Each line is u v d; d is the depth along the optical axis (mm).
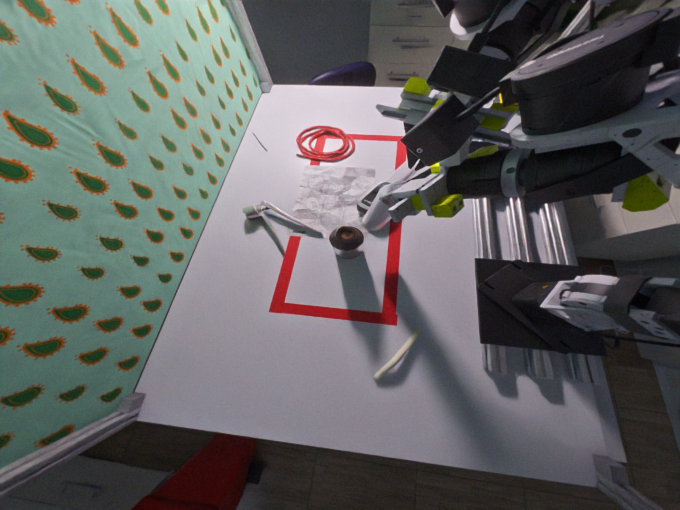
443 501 927
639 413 1009
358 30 1324
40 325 300
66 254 317
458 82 199
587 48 116
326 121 715
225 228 582
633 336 1126
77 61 302
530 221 554
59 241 308
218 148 599
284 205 602
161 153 439
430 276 513
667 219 718
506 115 241
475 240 533
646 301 272
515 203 542
